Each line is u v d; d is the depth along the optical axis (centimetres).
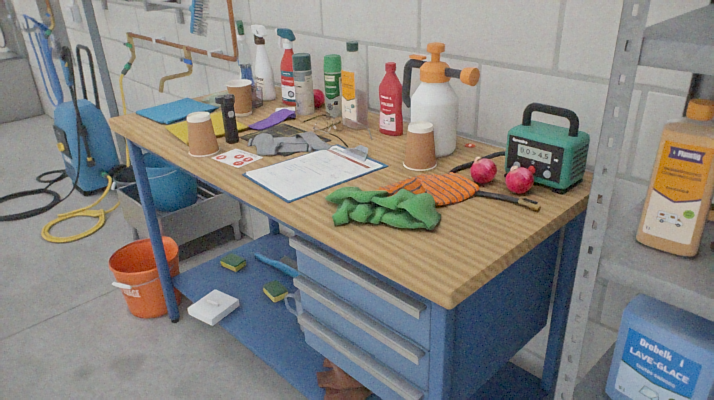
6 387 202.5
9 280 265.6
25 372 209.1
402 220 115.5
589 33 129.6
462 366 126.0
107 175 338.5
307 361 180.8
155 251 215.4
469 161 147.7
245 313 204.5
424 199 117.3
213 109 195.6
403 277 103.8
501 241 110.5
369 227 117.4
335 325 137.0
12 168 394.5
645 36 79.7
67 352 218.3
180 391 197.7
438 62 143.9
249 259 237.8
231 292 216.7
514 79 148.0
